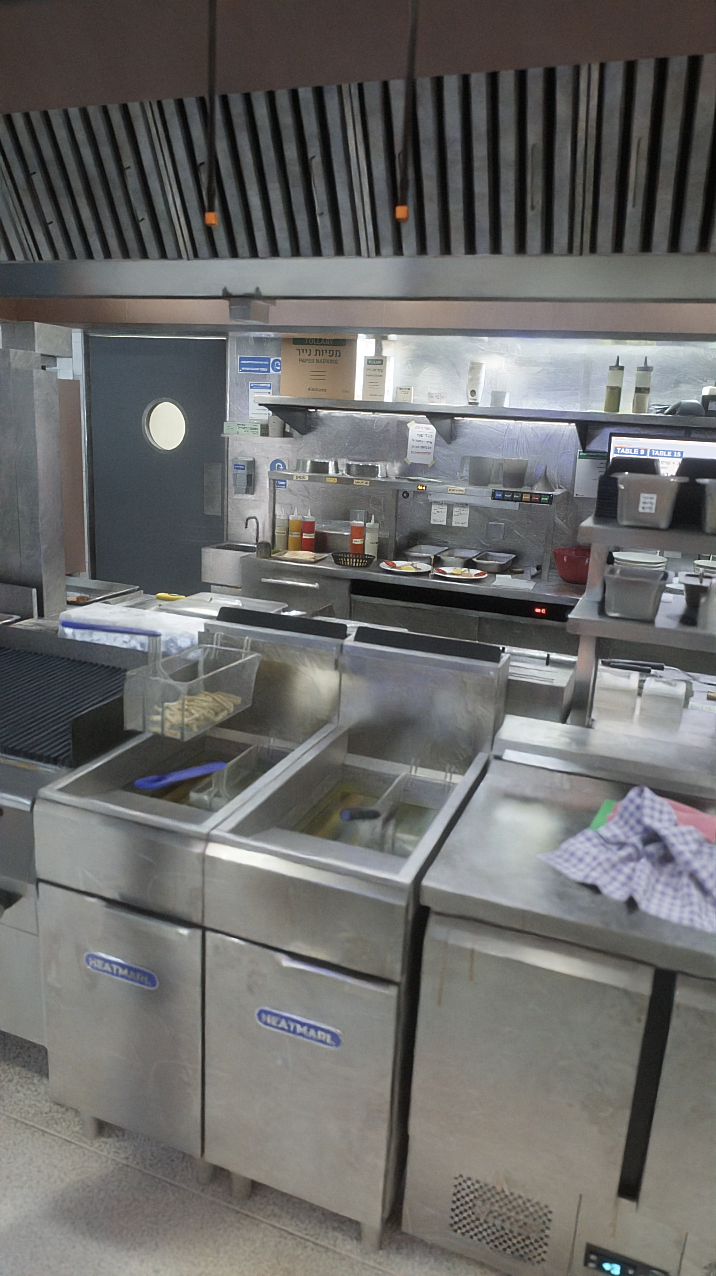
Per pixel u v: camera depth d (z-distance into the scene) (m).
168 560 5.426
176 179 2.050
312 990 1.526
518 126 1.737
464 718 1.996
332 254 2.038
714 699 2.475
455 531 4.677
